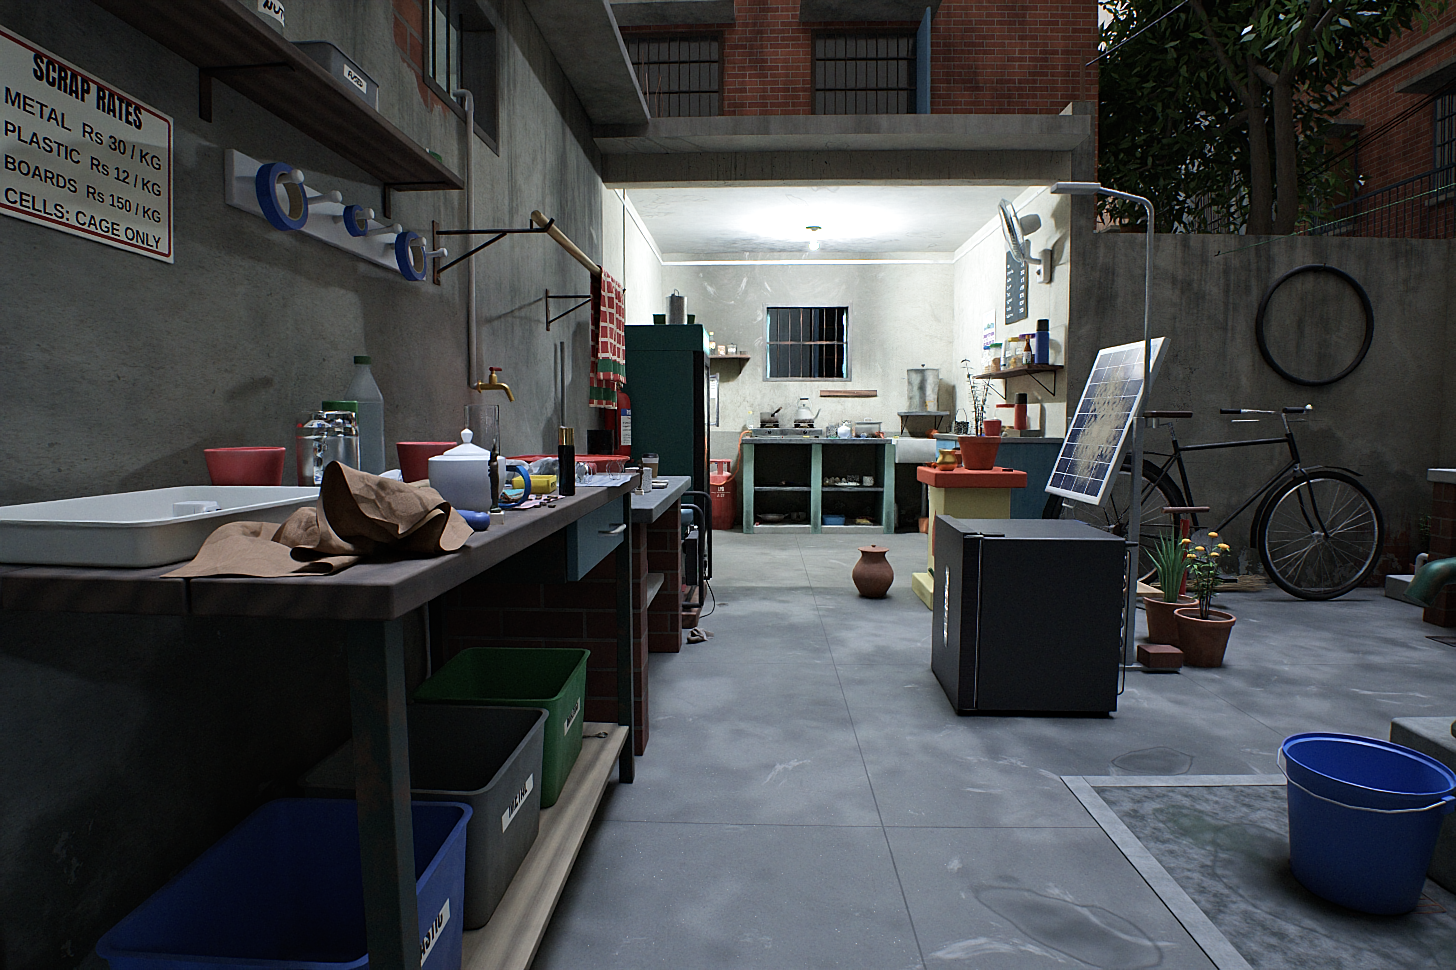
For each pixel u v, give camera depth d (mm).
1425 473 4196
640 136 4004
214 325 1218
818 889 1545
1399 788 1525
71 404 950
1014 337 4686
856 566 4162
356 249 1628
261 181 1235
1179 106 8695
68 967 923
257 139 1313
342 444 1114
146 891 1061
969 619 2430
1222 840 1689
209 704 1206
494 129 2529
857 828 1782
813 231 5918
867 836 1747
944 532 2708
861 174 4211
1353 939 1333
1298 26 6641
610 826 1792
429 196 2031
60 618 933
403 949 698
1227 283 4166
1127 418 2894
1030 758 2145
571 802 1587
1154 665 2848
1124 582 2431
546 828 1482
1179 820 1783
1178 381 4222
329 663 1563
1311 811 1460
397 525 723
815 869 1616
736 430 6951
